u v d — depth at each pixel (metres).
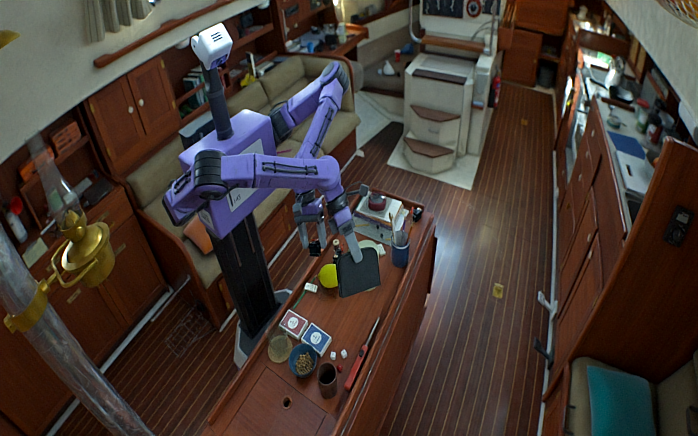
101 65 1.563
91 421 1.648
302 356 1.024
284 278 2.292
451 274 2.132
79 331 1.696
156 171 1.939
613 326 1.050
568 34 3.079
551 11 3.384
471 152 3.027
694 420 0.703
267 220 2.238
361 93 3.776
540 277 1.998
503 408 1.502
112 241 1.813
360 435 1.022
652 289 0.884
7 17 1.038
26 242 1.572
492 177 2.776
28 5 1.115
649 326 0.941
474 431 1.458
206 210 1.088
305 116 1.216
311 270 1.260
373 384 1.005
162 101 2.163
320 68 2.937
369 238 1.368
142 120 2.053
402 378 1.707
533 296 1.912
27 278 0.457
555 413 1.236
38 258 1.444
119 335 1.961
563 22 3.348
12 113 1.213
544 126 3.284
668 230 0.761
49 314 0.502
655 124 1.213
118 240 1.855
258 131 1.127
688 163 0.657
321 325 1.113
